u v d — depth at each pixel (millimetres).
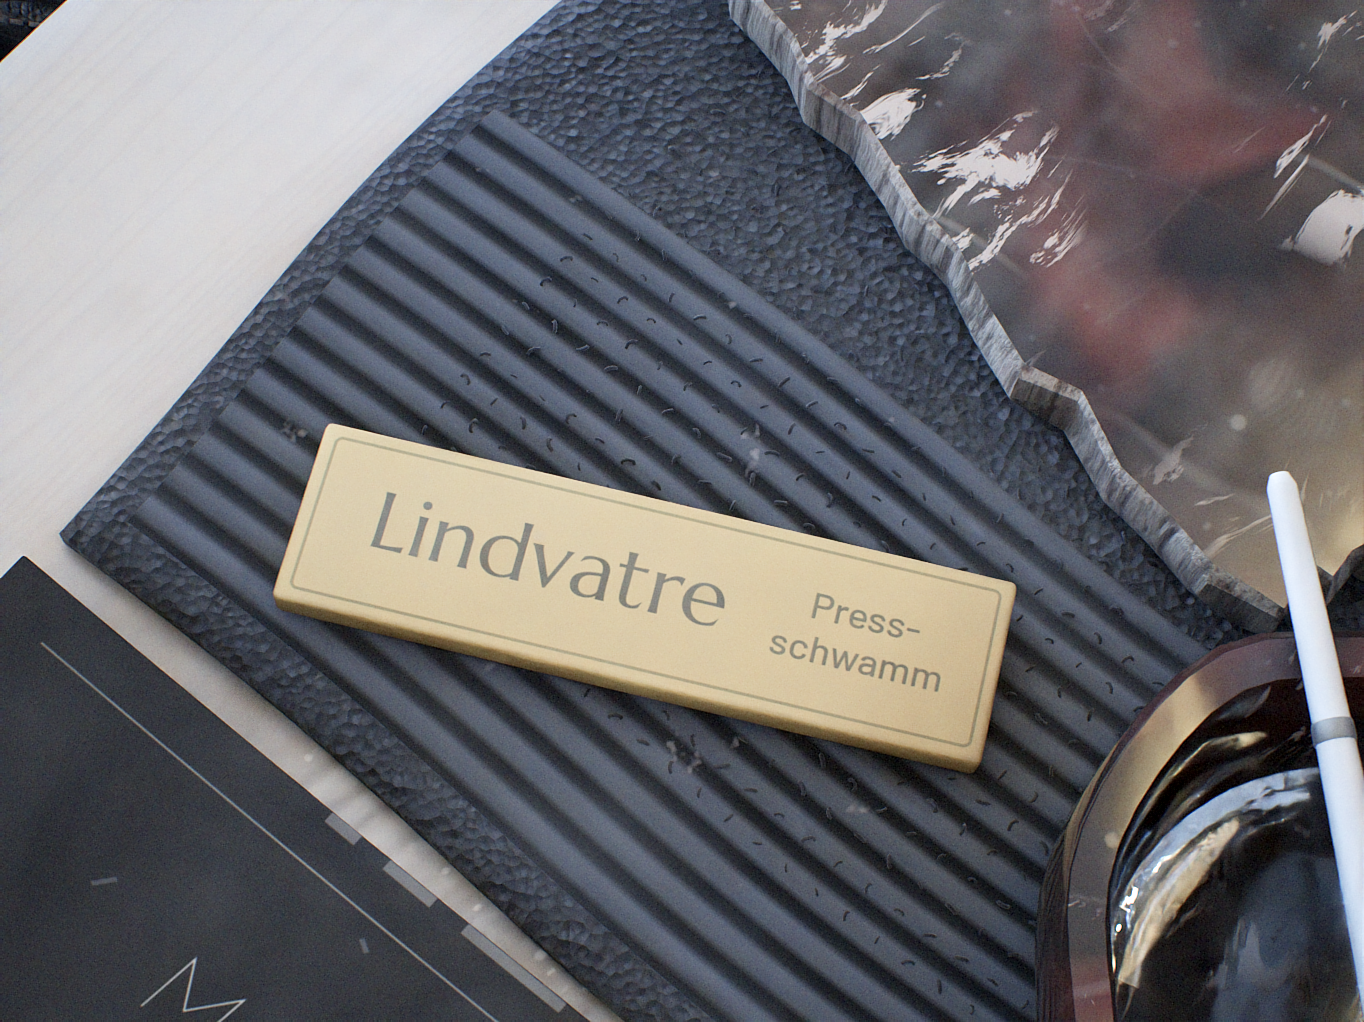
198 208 455
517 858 408
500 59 463
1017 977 405
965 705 412
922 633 417
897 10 450
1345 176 441
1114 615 429
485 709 417
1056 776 418
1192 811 390
